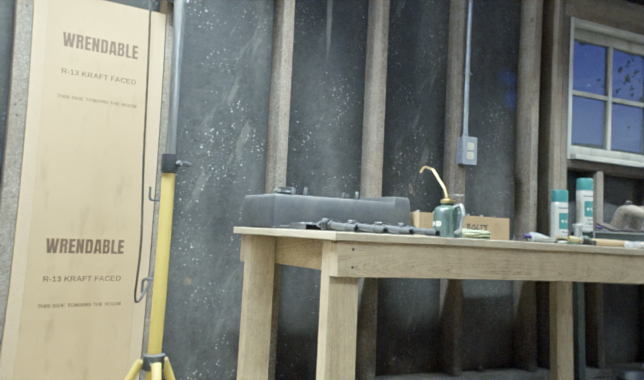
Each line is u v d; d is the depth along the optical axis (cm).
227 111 224.1
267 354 204.6
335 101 245.9
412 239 166.0
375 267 162.3
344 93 248.0
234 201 223.4
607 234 271.5
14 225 182.4
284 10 227.1
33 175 185.3
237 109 226.0
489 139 283.8
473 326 273.5
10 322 181.0
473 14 282.4
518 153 289.0
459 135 263.6
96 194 193.1
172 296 211.4
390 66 259.5
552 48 296.0
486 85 284.2
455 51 270.1
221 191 221.3
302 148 237.8
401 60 262.3
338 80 247.0
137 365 163.2
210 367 216.6
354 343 162.6
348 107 248.6
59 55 190.4
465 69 265.5
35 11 188.1
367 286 239.5
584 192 283.6
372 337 237.9
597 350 295.9
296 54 238.7
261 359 203.5
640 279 211.0
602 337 297.4
